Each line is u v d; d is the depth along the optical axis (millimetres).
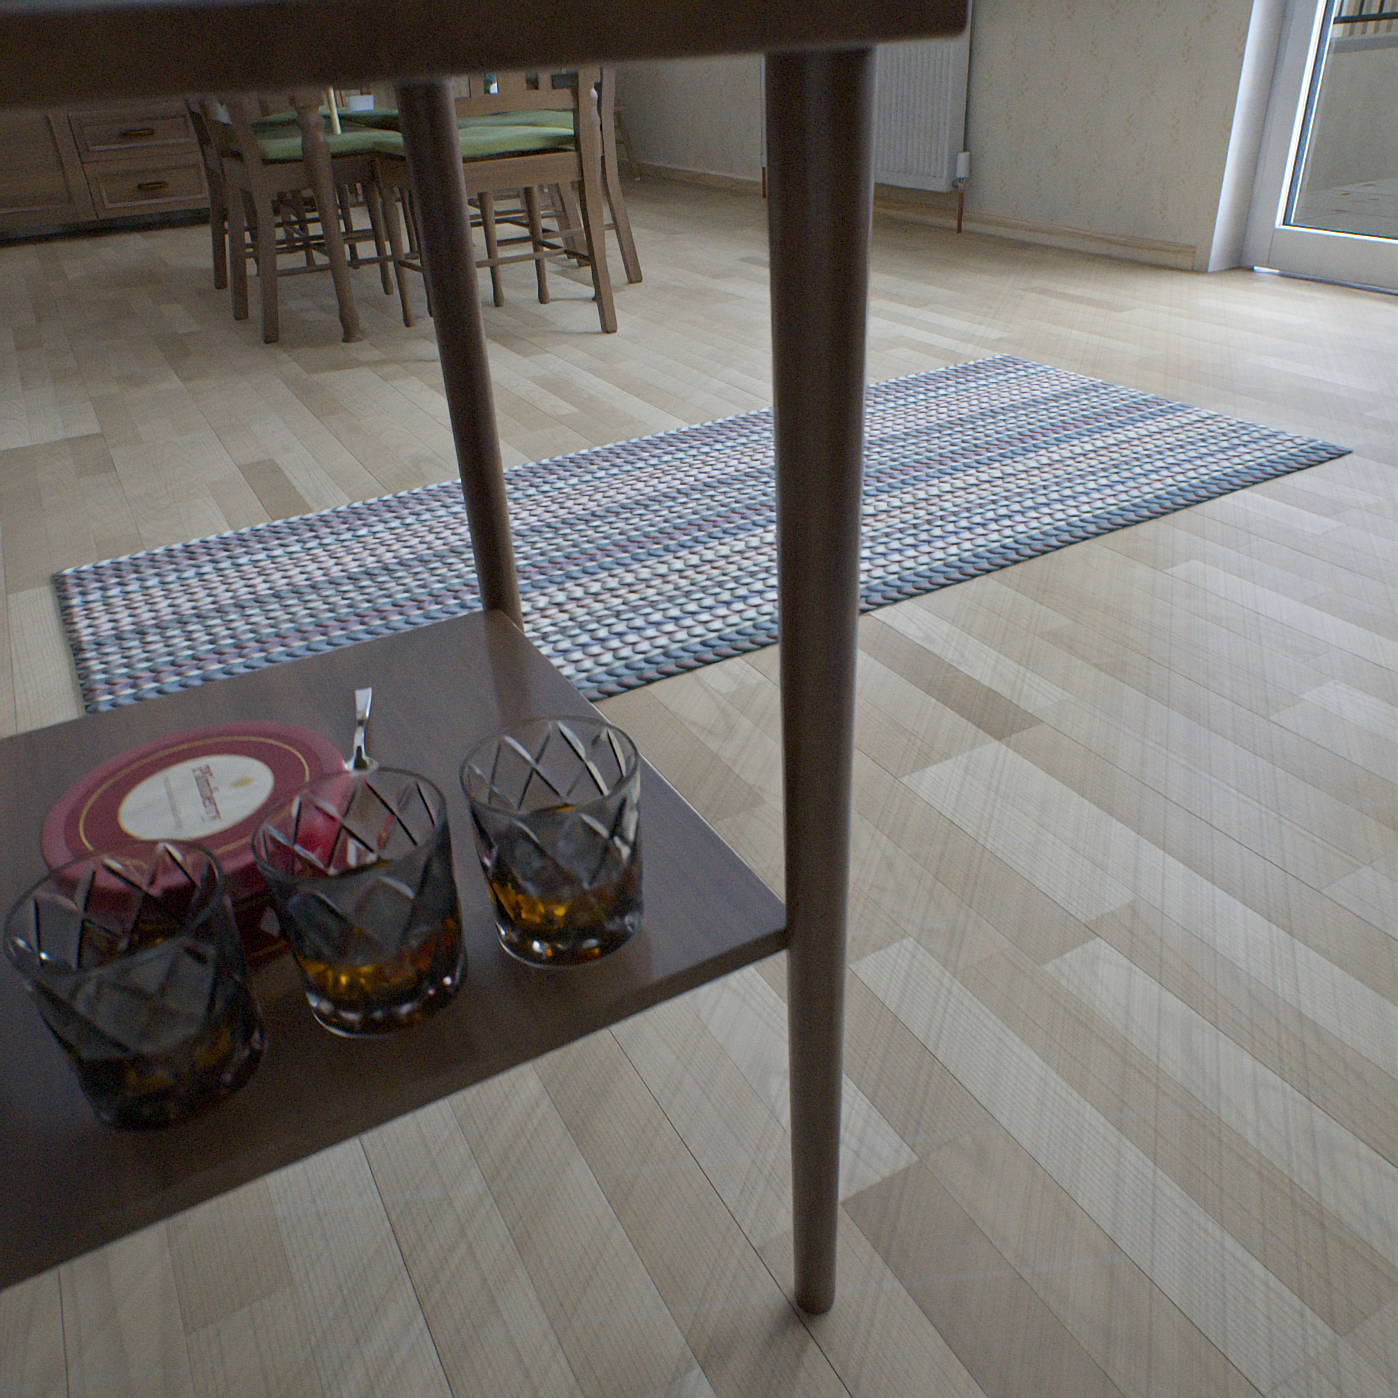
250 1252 793
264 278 3052
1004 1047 913
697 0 326
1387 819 1134
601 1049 933
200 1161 478
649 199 5164
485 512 872
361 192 5483
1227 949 993
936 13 362
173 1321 753
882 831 1158
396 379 2743
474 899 613
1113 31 3335
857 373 430
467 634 879
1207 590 1578
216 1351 735
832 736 508
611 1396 698
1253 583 1589
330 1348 733
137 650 1580
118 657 1564
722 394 2498
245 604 1690
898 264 3617
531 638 1550
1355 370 2411
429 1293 761
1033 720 1320
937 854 1123
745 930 581
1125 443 2088
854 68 374
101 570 1827
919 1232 780
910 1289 746
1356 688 1343
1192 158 3230
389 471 2176
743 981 990
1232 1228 771
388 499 2035
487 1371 715
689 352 2819
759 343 2859
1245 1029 917
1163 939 1007
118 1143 488
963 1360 706
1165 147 3295
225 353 3058
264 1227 809
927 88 3922
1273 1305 725
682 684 1432
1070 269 3421
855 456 446
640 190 5442
